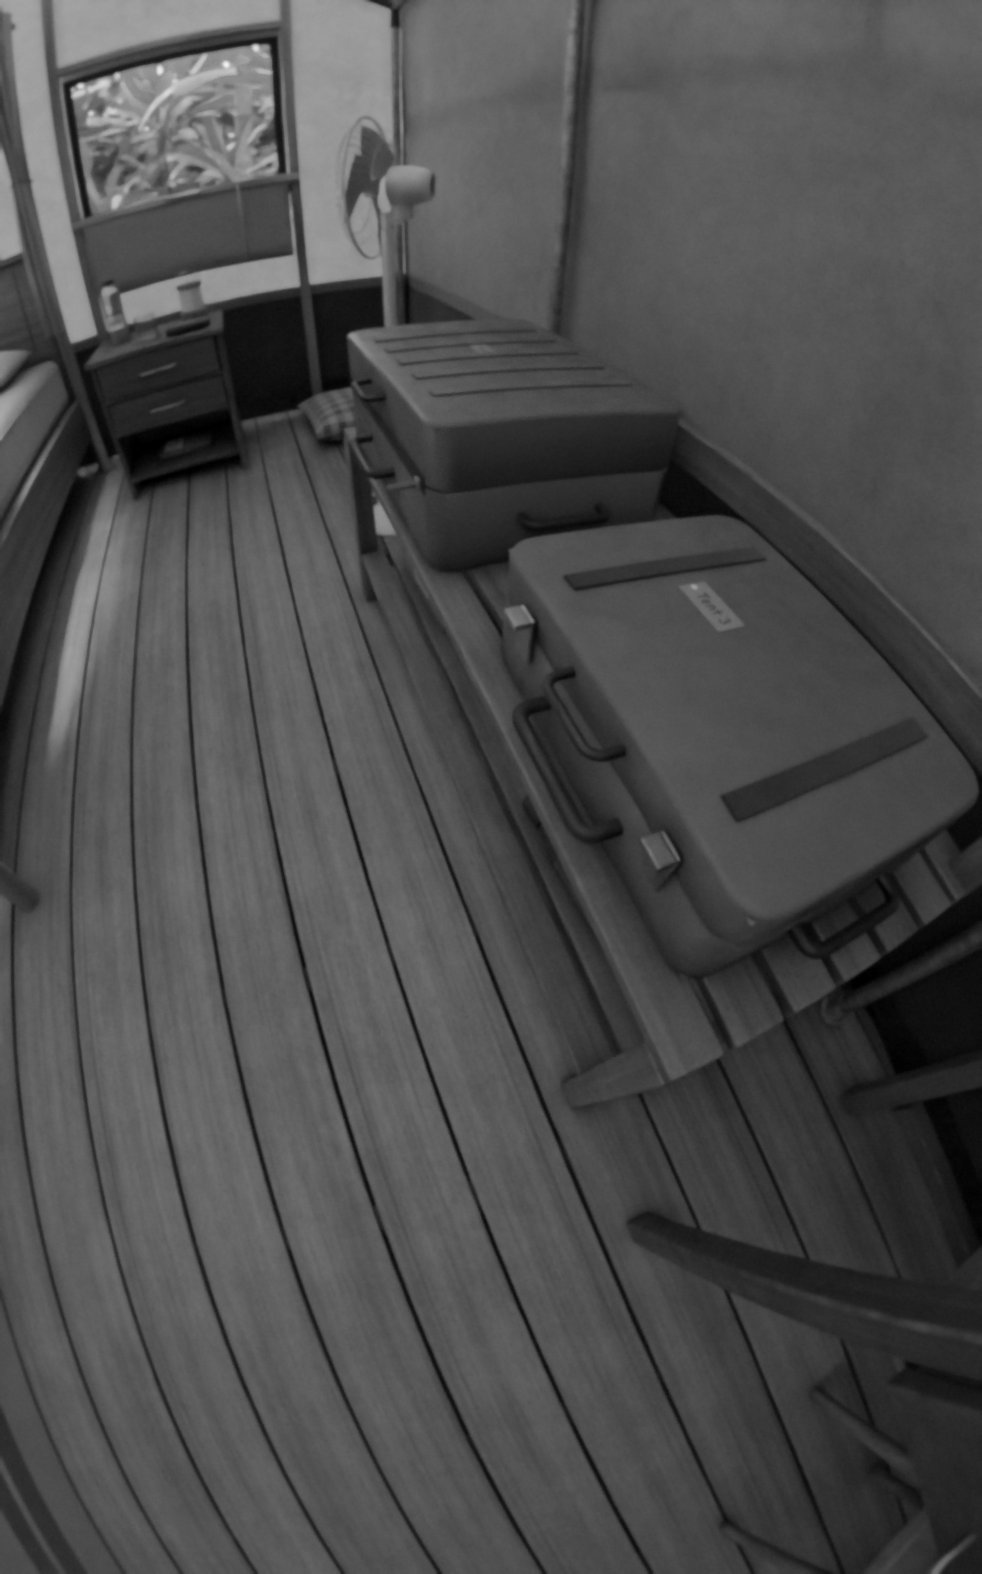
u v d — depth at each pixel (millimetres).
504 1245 668
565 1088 777
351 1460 443
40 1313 516
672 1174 722
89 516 1789
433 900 991
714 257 633
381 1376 539
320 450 1995
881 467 561
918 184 300
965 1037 610
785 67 313
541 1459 450
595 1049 709
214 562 1566
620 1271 638
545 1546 335
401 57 1096
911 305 410
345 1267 642
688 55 418
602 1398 512
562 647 505
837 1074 792
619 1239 668
